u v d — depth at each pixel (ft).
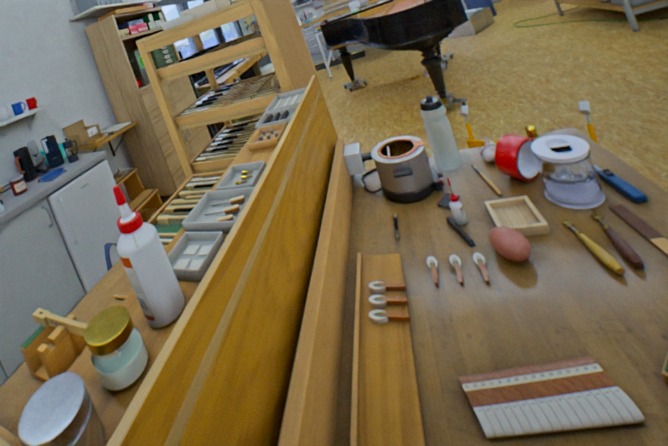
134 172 10.010
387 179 2.778
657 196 1.655
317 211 2.472
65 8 11.170
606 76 6.965
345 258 2.278
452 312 1.604
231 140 5.470
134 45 13.108
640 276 1.334
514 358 1.271
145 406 0.760
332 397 1.368
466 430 1.105
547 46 10.005
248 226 1.559
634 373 1.040
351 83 15.163
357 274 2.077
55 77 9.830
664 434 0.870
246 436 0.996
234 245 1.403
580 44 9.068
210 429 0.890
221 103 5.229
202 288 1.151
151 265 1.226
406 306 1.727
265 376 1.215
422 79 12.299
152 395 0.791
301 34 5.738
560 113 6.535
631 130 5.111
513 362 1.259
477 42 13.489
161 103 5.096
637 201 1.675
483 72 10.412
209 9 5.581
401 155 2.737
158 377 0.830
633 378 1.029
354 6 17.601
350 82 15.173
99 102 10.948
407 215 2.522
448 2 8.855
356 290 1.951
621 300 1.284
